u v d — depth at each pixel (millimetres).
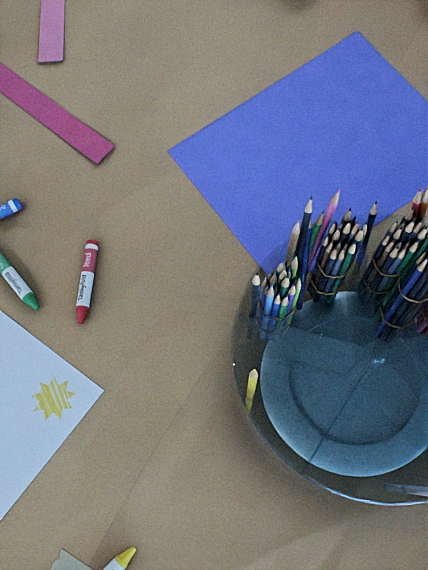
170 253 758
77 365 715
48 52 854
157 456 681
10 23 876
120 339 724
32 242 766
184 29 866
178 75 842
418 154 794
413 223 562
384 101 821
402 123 809
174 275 748
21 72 849
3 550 653
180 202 780
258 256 753
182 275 748
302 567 642
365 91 826
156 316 732
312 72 838
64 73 847
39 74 847
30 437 689
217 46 856
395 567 640
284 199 777
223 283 744
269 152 800
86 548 652
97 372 712
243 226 767
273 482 669
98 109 827
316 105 821
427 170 786
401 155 794
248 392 575
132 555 641
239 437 685
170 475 674
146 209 778
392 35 855
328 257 608
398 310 645
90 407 699
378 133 805
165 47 857
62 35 865
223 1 881
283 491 666
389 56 844
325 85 831
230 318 729
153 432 689
